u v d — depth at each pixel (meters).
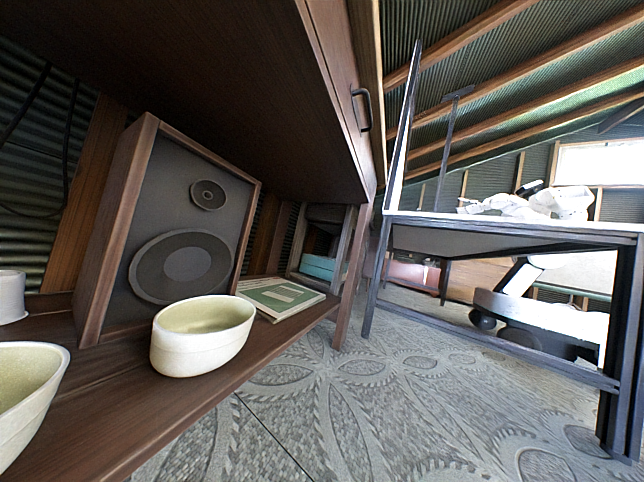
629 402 0.413
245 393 0.371
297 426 0.326
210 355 0.200
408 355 0.680
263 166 0.505
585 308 2.050
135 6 0.174
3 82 0.317
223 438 0.283
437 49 1.175
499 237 0.746
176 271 0.299
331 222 1.047
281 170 0.506
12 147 0.336
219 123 0.341
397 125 1.844
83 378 0.174
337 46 0.219
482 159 2.781
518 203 0.932
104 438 0.133
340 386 0.447
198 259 0.330
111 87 0.304
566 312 0.828
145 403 0.163
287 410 0.353
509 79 1.415
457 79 1.456
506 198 0.978
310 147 0.356
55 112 0.369
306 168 0.457
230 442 0.280
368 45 0.263
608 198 2.145
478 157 2.701
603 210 2.151
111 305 0.235
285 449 0.288
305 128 0.301
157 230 0.266
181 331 0.260
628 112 1.977
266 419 0.327
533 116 1.996
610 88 1.762
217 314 0.306
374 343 0.718
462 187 2.863
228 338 0.213
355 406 0.397
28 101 0.297
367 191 0.558
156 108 0.337
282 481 0.248
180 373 0.188
